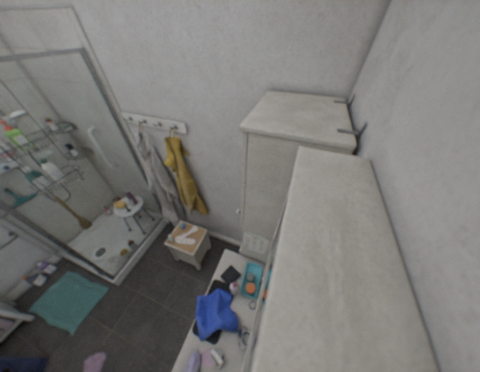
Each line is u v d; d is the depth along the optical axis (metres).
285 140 0.550
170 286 1.856
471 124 0.198
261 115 0.629
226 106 1.021
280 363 0.168
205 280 1.898
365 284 0.218
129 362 1.442
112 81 1.208
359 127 0.550
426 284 0.202
